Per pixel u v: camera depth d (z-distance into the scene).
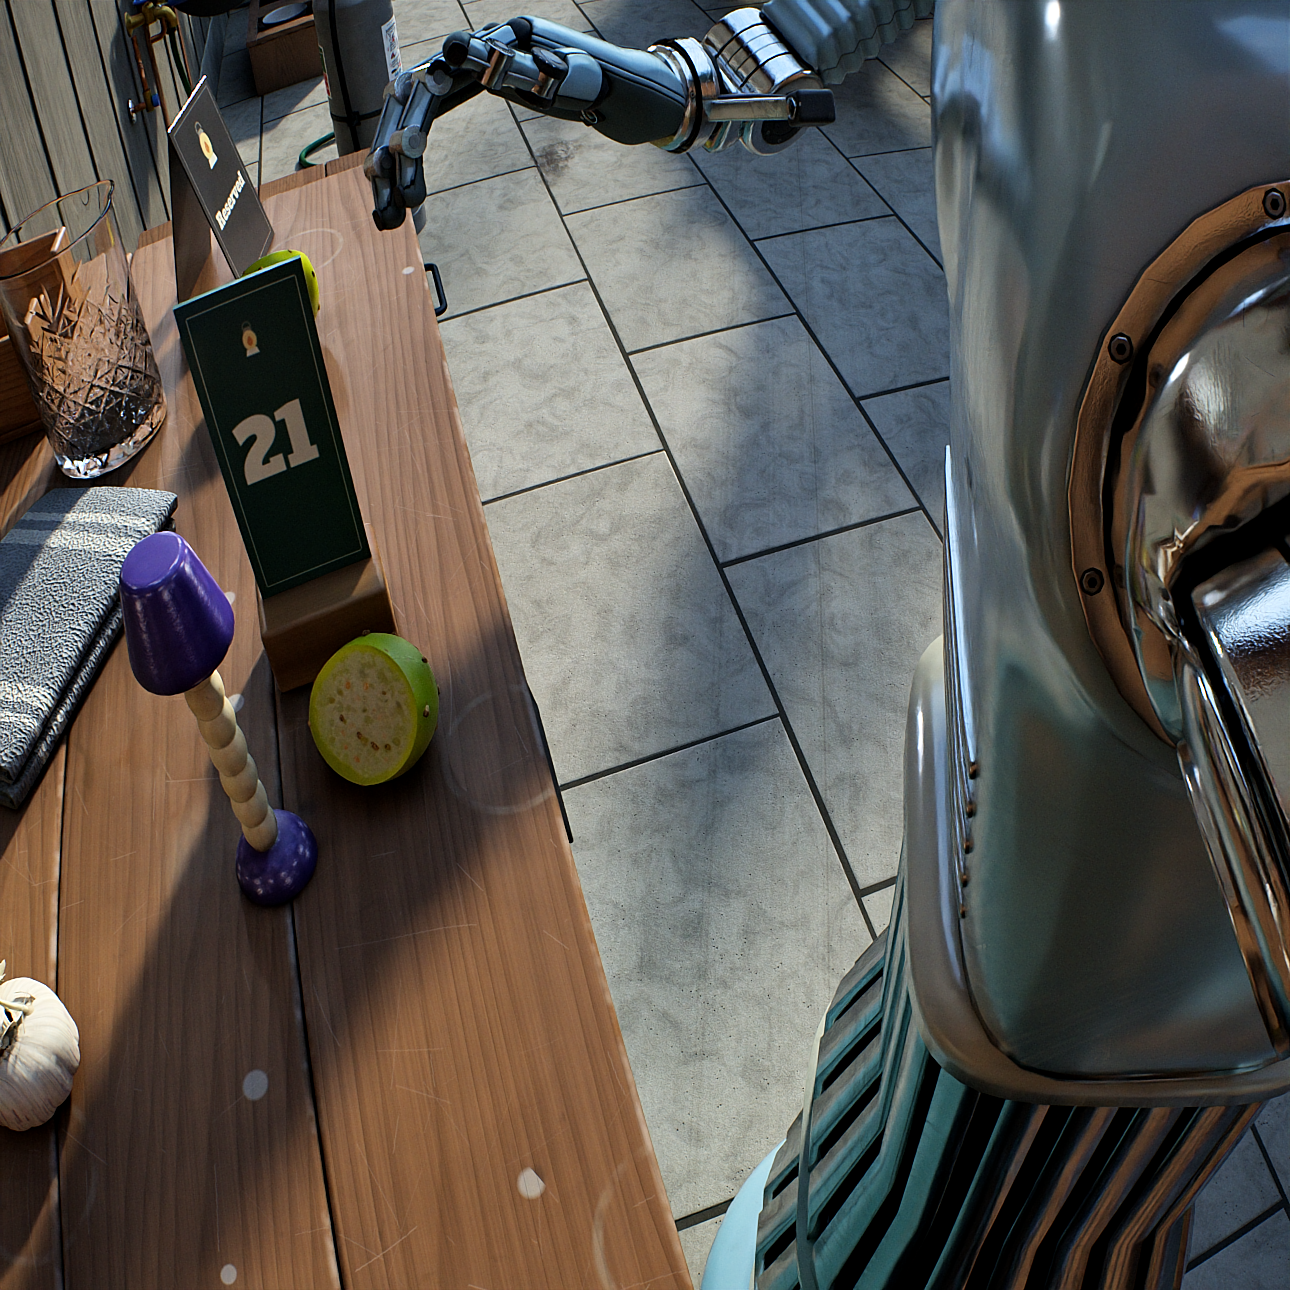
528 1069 0.452
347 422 0.702
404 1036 0.462
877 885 1.583
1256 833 0.153
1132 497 0.200
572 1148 0.432
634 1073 1.449
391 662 0.503
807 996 1.495
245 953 0.488
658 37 3.427
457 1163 0.430
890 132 2.916
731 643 1.849
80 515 0.634
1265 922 0.155
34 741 0.542
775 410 2.188
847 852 1.616
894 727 1.735
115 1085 0.452
